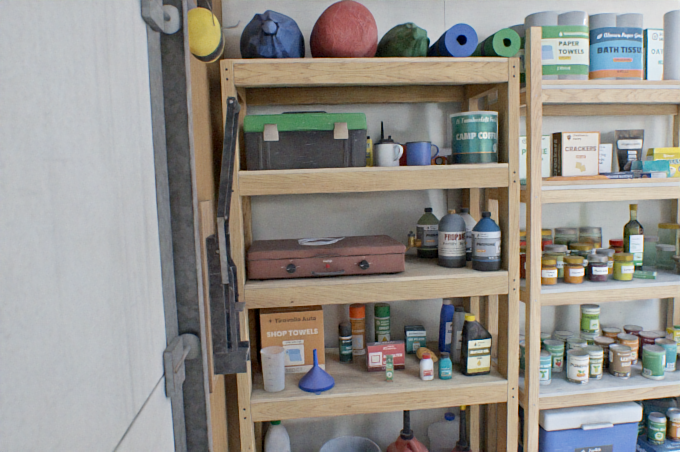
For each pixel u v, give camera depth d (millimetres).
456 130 1640
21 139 353
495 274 1638
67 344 412
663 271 1929
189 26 997
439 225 1760
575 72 1743
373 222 2058
